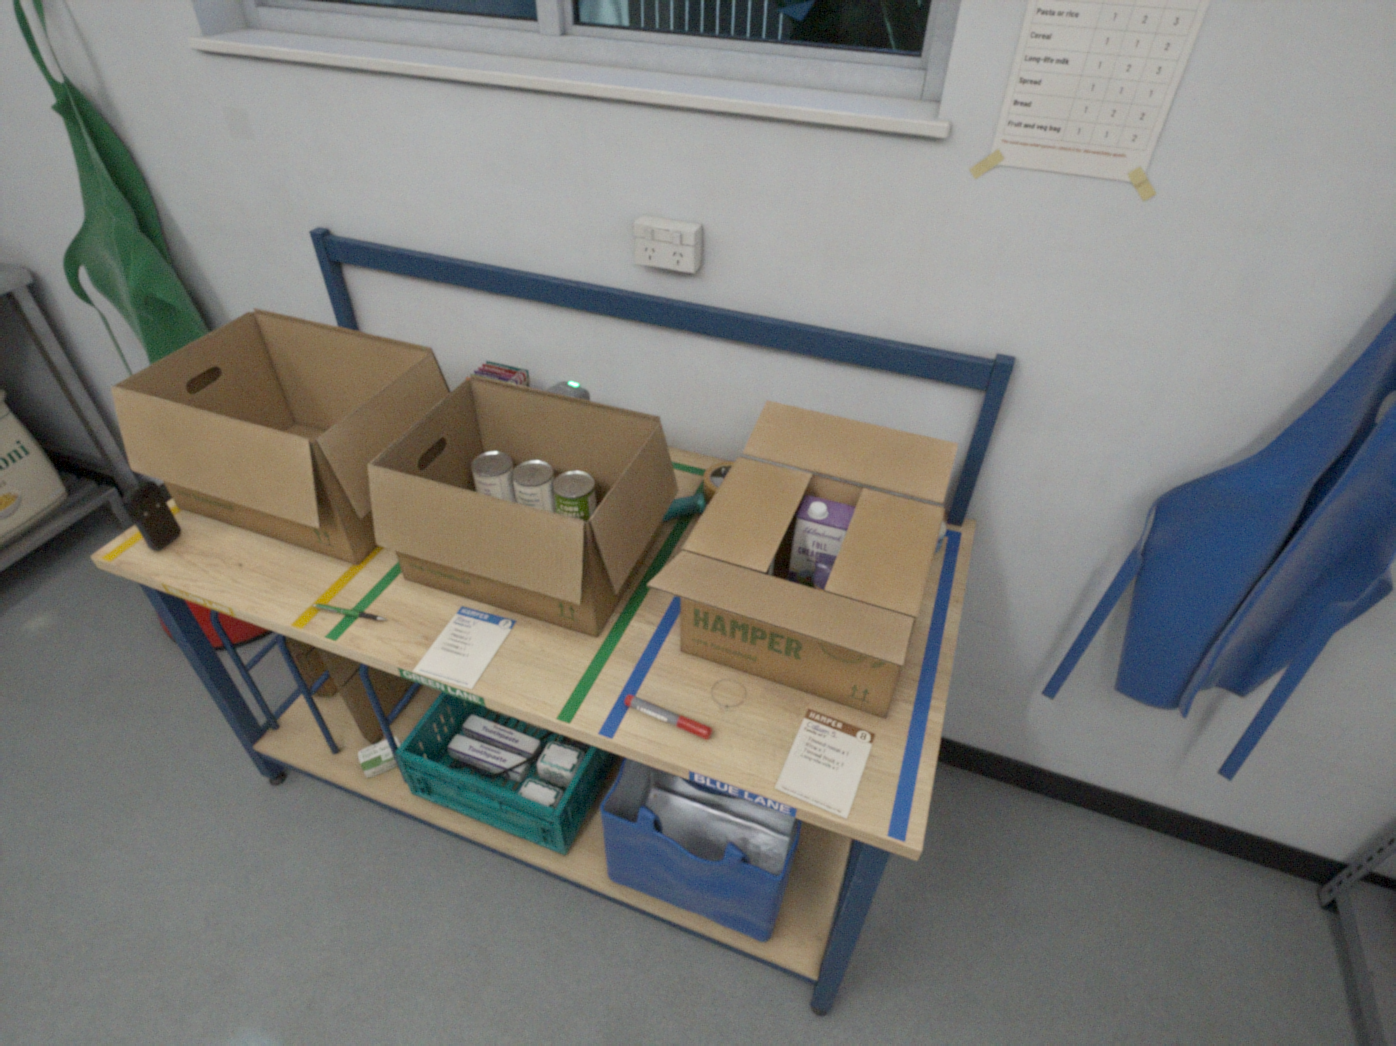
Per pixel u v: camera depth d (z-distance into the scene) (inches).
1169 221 43.86
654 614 52.47
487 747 69.65
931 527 46.33
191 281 76.51
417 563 52.57
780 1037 61.14
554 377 67.27
